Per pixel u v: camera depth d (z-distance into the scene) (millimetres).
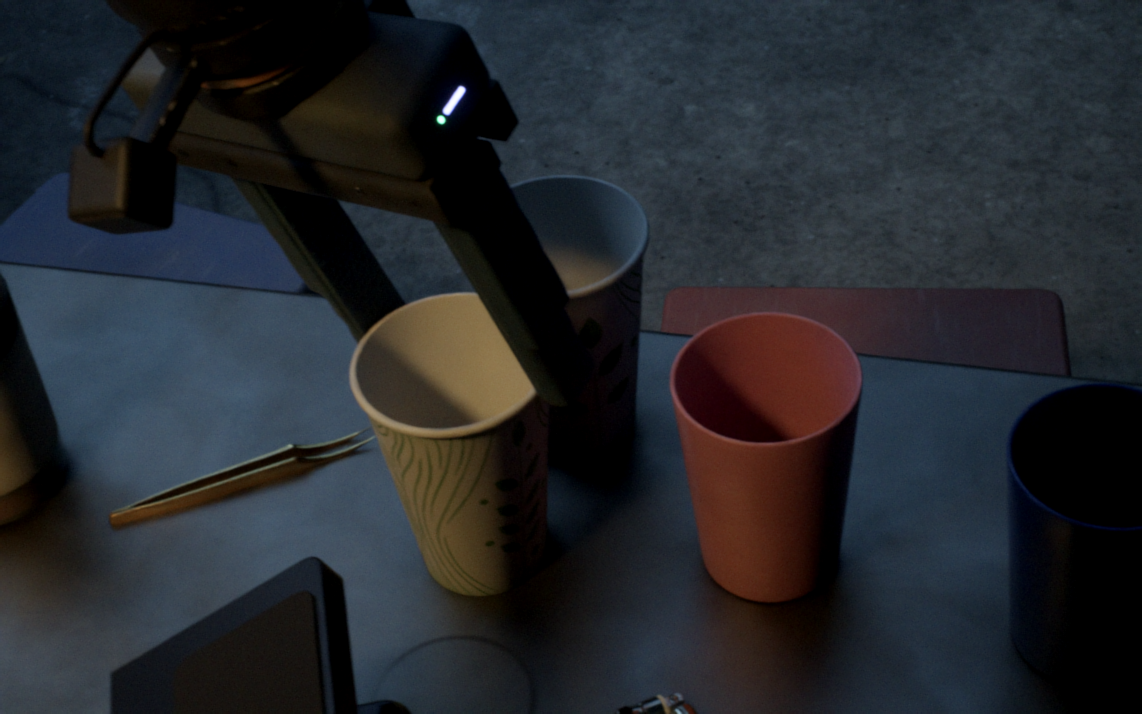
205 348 916
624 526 803
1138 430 702
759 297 1332
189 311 938
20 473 826
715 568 766
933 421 831
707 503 735
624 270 758
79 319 942
